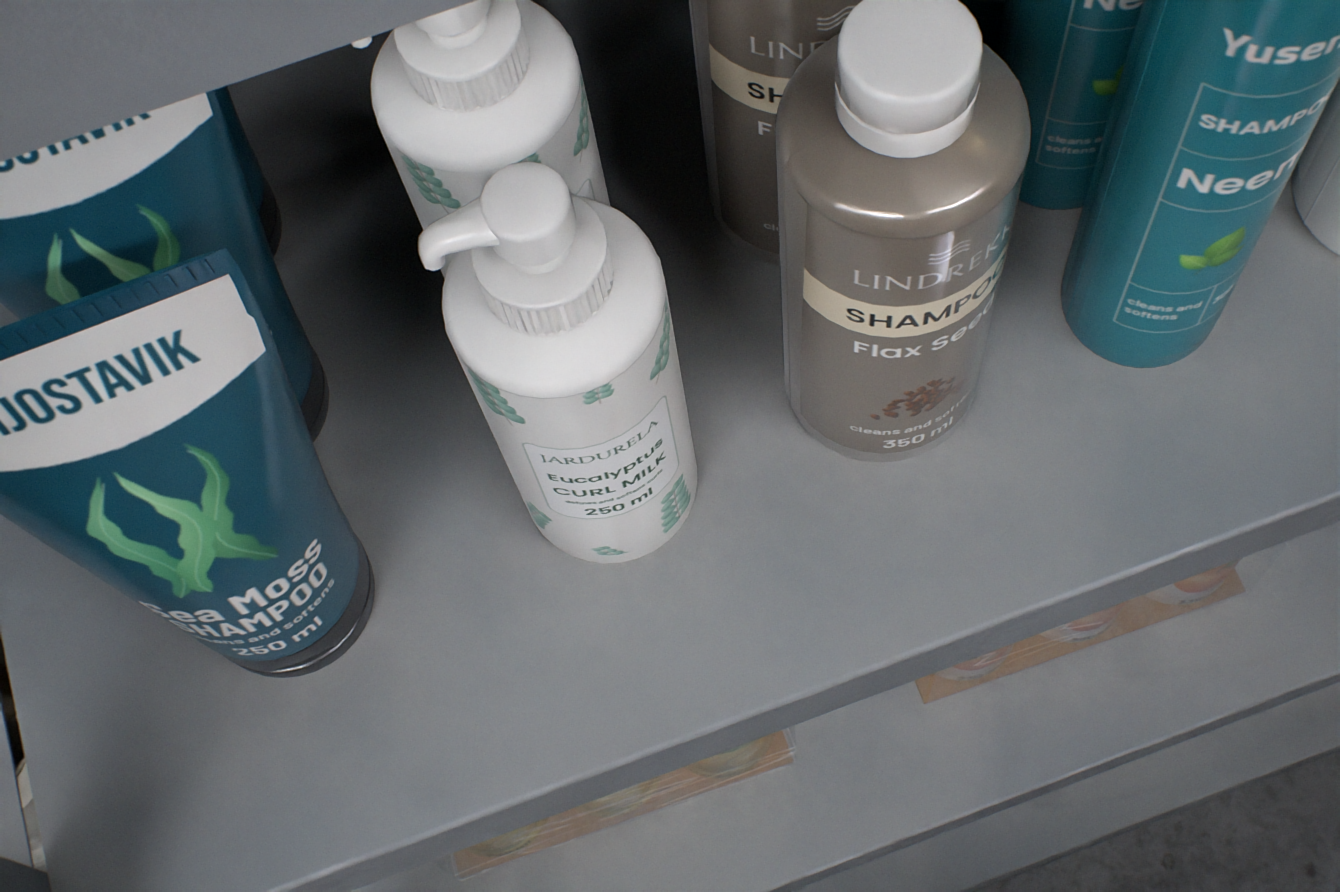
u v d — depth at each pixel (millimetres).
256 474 391
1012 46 475
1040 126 492
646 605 492
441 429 519
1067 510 493
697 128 555
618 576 496
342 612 470
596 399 388
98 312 335
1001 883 1260
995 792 826
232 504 393
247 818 476
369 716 485
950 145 373
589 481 432
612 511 455
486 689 486
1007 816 1182
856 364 441
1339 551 861
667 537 494
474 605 496
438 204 428
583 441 408
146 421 364
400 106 410
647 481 447
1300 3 342
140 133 386
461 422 520
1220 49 363
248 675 493
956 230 376
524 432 407
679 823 832
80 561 400
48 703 494
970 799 826
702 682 482
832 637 484
